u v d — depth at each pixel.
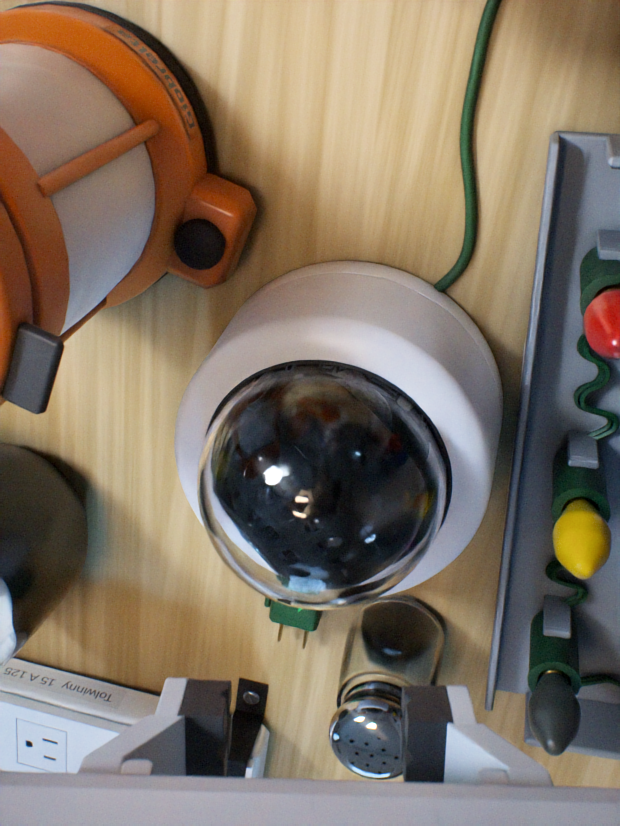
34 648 0.546
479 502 0.368
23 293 0.265
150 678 0.537
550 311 0.391
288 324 0.355
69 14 0.359
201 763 0.210
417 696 0.215
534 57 0.356
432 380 0.350
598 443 0.412
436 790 0.171
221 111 0.389
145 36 0.375
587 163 0.363
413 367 0.349
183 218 0.378
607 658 0.460
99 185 0.317
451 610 0.473
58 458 0.483
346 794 0.169
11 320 0.261
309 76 0.376
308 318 0.354
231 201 0.376
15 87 0.303
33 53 0.337
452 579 0.465
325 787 0.171
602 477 0.391
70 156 0.305
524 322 0.401
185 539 0.489
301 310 0.361
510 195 0.379
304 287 0.383
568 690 0.403
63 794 0.167
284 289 0.389
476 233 0.389
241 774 0.504
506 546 0.427
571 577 0.444
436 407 0.353
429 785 0.173
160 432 0.464
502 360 0.410
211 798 0.167
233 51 0.378
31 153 0.287
